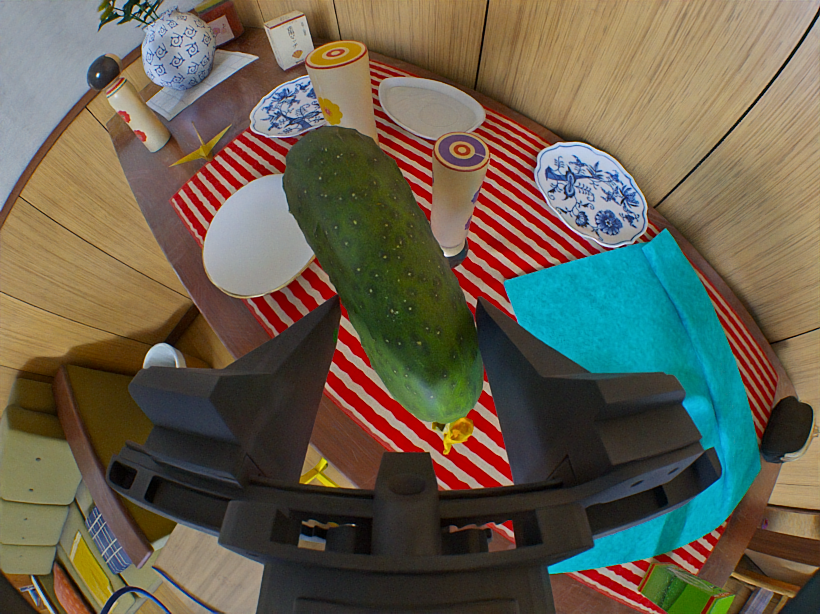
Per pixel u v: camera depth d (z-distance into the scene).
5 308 0.359
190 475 0.054
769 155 0.136
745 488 0.184
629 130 0.267
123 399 0.854
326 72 0.139
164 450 0.051
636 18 0.153
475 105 0.337
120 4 0.241
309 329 0.095
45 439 0.439
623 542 0.191
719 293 0.265
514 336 0.093
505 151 0.324
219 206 0.312
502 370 0.099
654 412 0.051
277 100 0.357
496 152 0.324
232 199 0.292
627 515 0.051
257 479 0.058
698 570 0.161
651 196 0.310
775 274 0.202
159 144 0.355
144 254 0.850
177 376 0.050
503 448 0.231
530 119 0.365
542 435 0.073
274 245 0.283
